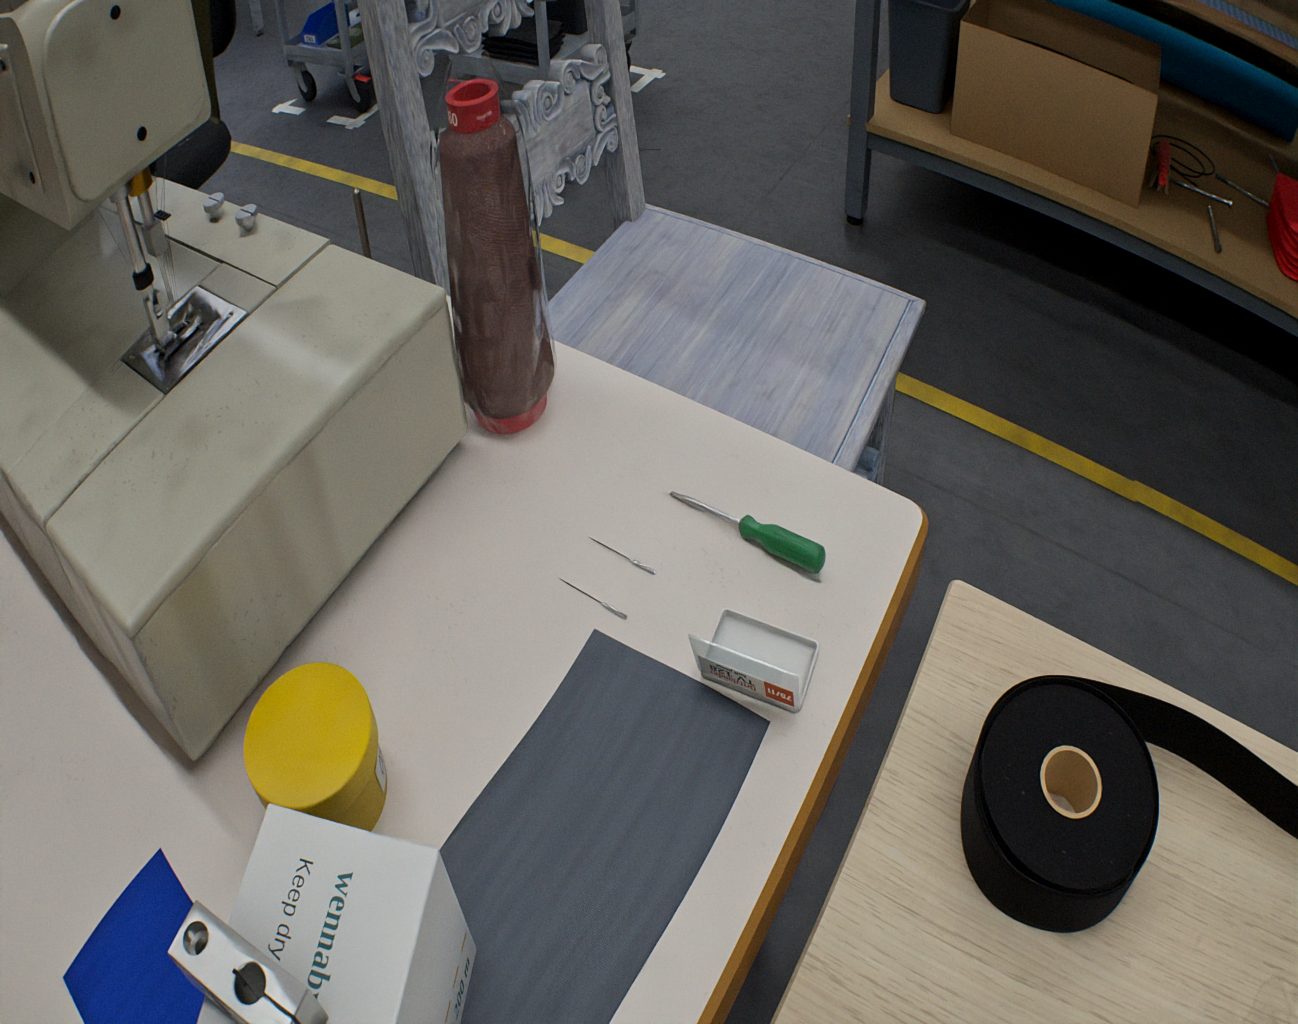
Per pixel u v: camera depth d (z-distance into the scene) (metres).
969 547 1.543
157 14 0.351
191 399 0.417
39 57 0.304
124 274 0.509
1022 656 0.443
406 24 0.865
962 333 1.930
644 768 0.398
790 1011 0.341
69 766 0.395
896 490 1.637
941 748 0.413
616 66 1.214
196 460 0.388
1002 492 1.623
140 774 0.395
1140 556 1.507
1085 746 0.374
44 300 0.504
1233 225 1.799
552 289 2.079
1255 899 0.341
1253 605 1.415
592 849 0.374
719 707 0.416
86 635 0.451
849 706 0.415
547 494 0.507
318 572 0.431
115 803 0.383
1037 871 0.339
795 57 2.942
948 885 0.370
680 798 0.388
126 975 0.327
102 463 0.391
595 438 0.534
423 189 0.945
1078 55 2.025
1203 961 0.328
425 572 0.474
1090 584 1.475
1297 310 1.590
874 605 0.449
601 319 1.180
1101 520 1.568
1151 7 3.585
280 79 3.176
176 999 0.323
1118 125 1.746
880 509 0.490
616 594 0.461
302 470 0.403
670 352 1.131
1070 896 0.331
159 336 0.434
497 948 0.346
